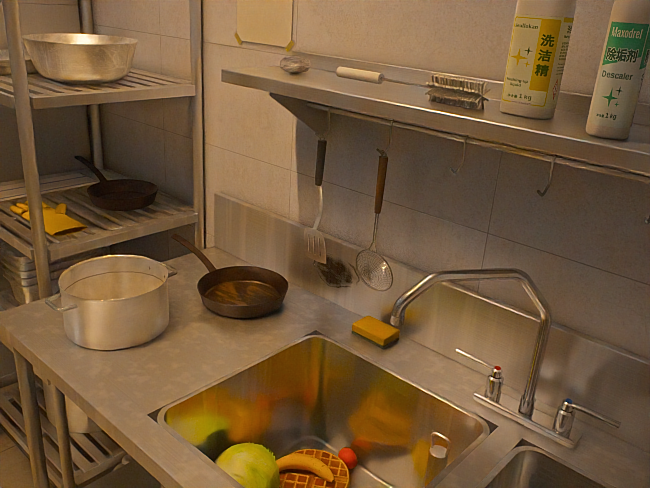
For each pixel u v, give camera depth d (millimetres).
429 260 1441
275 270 1795
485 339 1363
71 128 2268
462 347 1410
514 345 1317
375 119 1344
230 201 1860
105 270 1552
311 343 1499
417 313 1475
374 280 1420
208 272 1792
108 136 2298
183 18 1834
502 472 1118
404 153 1415
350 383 1469
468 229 1349
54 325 1469
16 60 1428
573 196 1176
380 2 1360
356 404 1473
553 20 978
